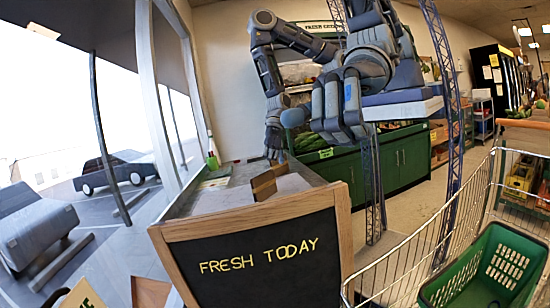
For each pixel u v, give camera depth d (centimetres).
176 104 130.0
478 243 29.9
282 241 48.9
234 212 47.4
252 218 46.8
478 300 22.4
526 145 56.5
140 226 250.6
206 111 211.0
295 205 47.8
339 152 174.8
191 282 46.9
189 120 157.8
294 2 217.5
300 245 49.6
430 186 184.9
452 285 29.0
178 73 145.6
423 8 52.1
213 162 132.6
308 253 50.0
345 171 180.5
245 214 46.6
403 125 203.4
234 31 214.5
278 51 162.3
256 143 235.3
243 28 215.3
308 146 184.9
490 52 185.8
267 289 49.5
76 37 157.0
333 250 50.9
